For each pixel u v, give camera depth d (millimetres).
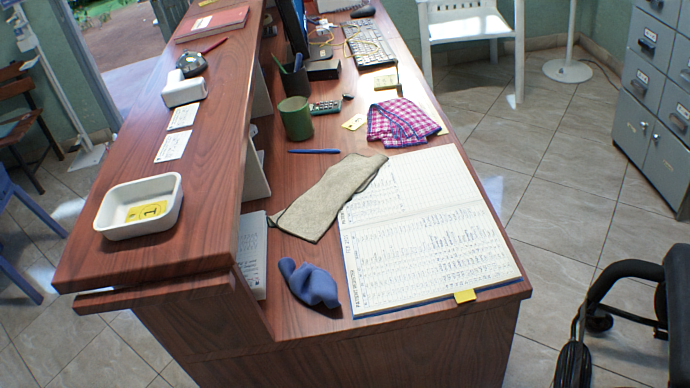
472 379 957
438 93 2716
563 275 1609
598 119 2274
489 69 2847
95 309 608
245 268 859
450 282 782
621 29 2405
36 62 2583
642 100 1738
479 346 858
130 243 638
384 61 1454
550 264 1658
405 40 2843
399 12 2716
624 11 2323
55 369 1642
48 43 2520
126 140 881
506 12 2771
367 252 868
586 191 1903
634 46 1699
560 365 1240
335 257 887
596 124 2245
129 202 709
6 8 2238
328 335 765
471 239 846
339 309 794
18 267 2175
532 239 1766
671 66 1491
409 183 995
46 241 2303
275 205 1034
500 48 2925
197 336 731
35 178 2622
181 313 686
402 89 1313
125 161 818
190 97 935
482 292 767
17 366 1672
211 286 596
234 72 1025
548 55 2883
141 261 606
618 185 1892
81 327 1799
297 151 1168
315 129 1243
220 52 1143
